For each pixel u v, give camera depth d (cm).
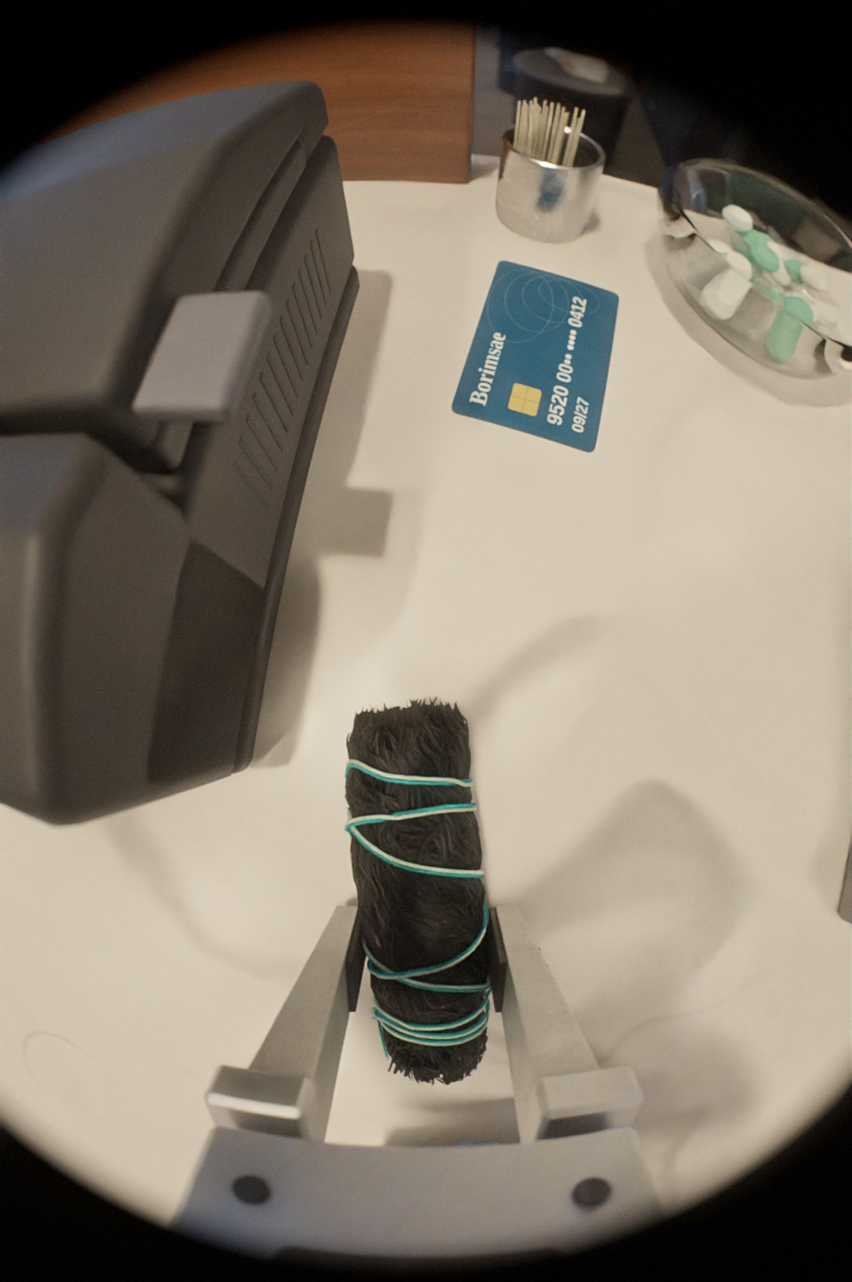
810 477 18.2
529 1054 9.2
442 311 19.5
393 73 13.4
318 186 11.5
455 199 20.3
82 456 6.8
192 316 7.5
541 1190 5.2
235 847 17.8
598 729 17.7
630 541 18.2
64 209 6.8
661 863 17.1
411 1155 6.2
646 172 123.7
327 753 18.0
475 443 18.8
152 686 9.9
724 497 18.3
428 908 13.8
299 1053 9.3
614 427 18.7
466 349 19.3
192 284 7.9
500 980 13.4
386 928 14.0
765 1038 15.8
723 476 18.3
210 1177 5.2
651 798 17.3
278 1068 8.7
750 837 16.9
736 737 17.4
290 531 17.4
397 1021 13.8
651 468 18.5
